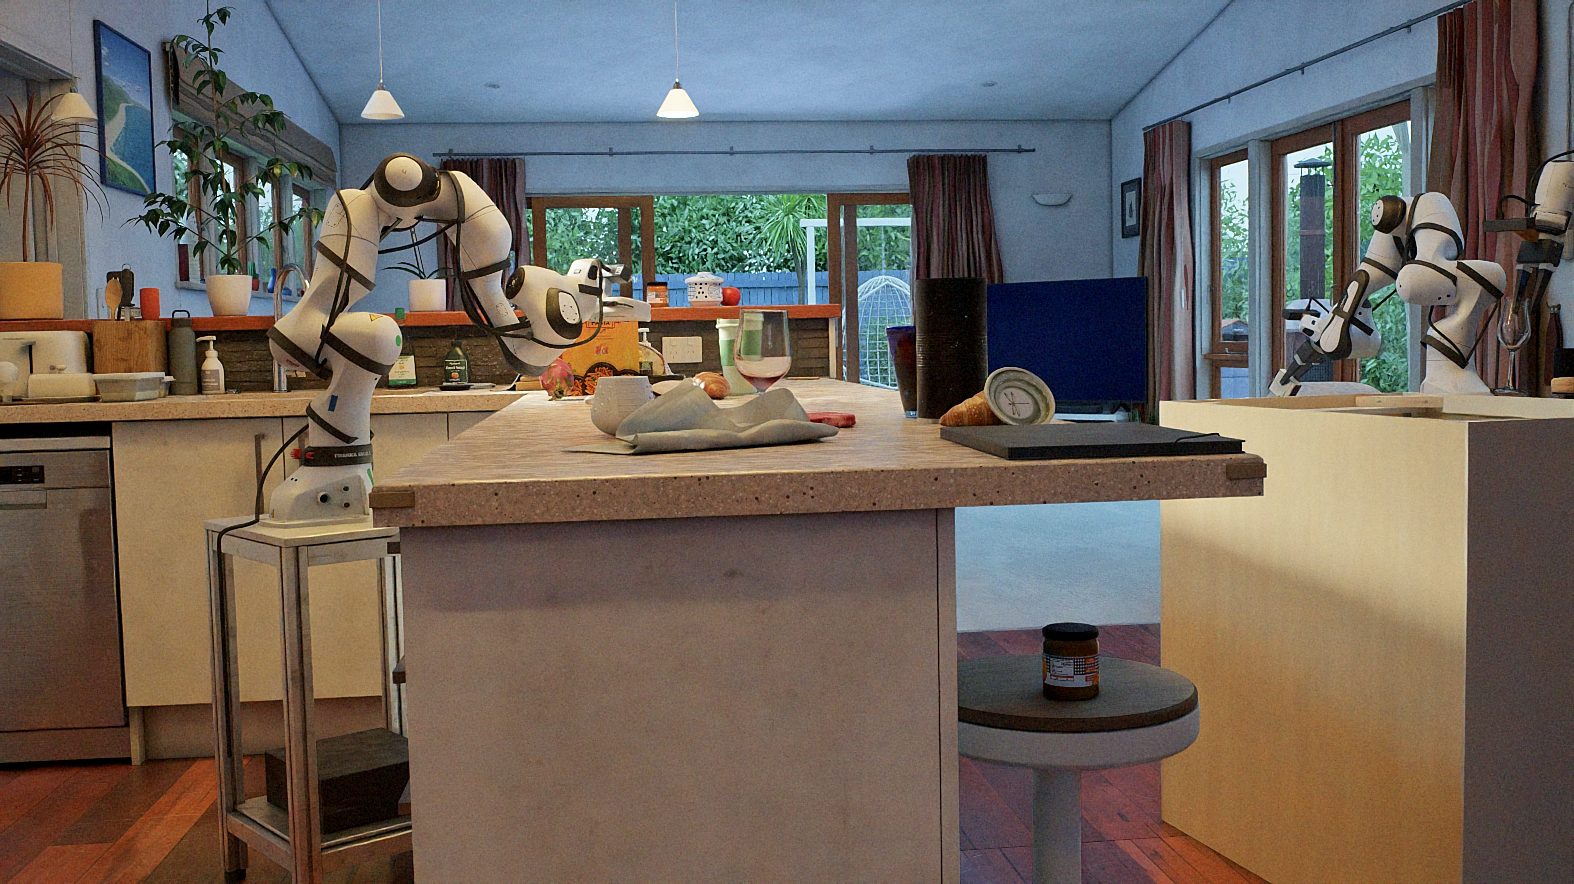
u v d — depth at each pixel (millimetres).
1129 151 10368
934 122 10580
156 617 3556
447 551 1337
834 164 10515
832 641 1383
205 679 3578
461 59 8998
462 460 1547
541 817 1362
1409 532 2278
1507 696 2196
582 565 1352
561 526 1347
